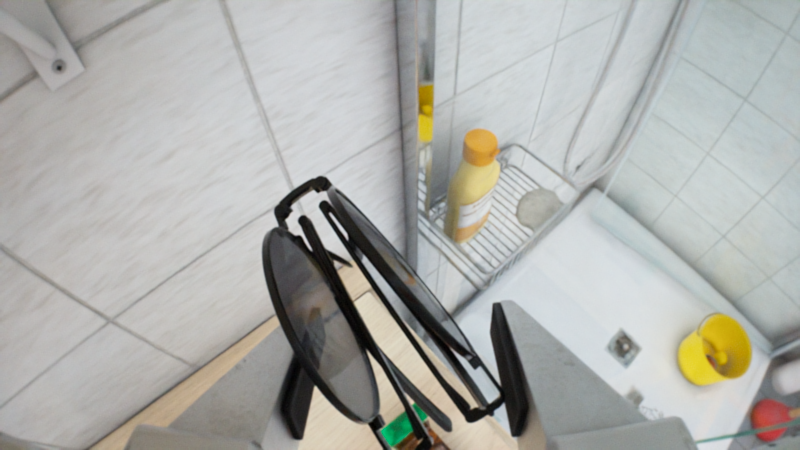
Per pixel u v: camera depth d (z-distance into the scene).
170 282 0.304
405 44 0.291
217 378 0.410
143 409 0.390
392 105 0.352
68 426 0.310
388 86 0.331
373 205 0.445
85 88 0.166
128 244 0.250
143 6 0.163
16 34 0.098
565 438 0.052
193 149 0.243
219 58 0.213
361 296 0.470
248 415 0.064
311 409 0.391
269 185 0.316
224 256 0.332
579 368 0.070
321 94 0.289
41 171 0.173
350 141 0.347
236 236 0.327
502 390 0.078
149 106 0.201
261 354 0.079
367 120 0.344
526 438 0.067
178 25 0.182
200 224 0.290
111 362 0.307
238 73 0.230
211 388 0.069
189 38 0.192
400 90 0.339
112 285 0.260
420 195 0.447
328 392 0.066
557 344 0.077
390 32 0.290
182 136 0.231
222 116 0.243
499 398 0.078
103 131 0.189
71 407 0.299
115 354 0.305
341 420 0.384
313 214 0.382
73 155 0.183
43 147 0.166
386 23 0.281
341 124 0.325
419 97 0.327
